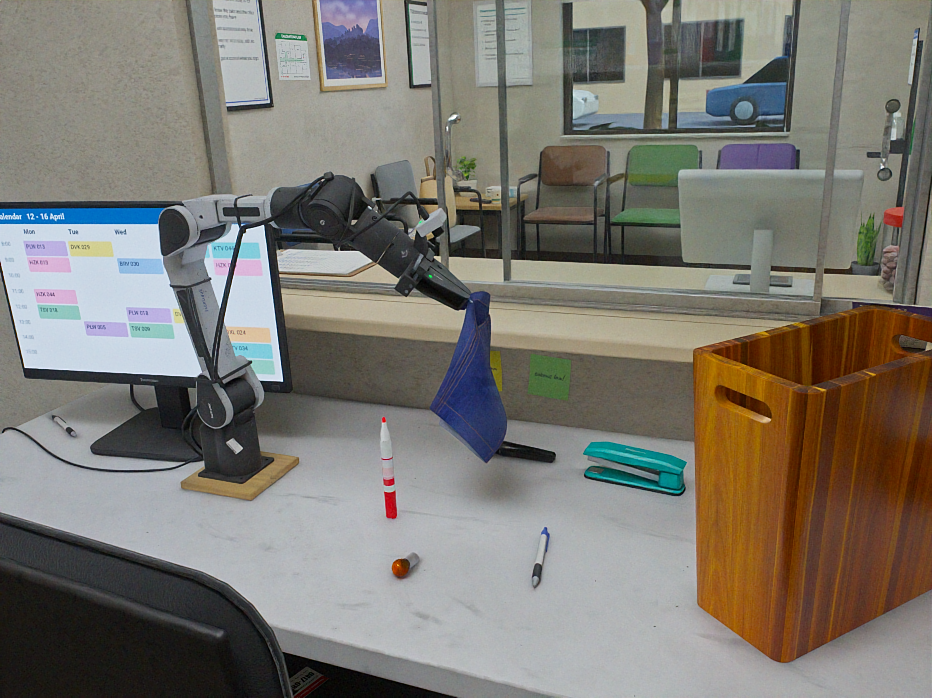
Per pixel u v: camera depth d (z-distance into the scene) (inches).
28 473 54.78
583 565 41.82
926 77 46.03
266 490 51.03
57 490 52.25
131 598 27.34
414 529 45.86
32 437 60.08
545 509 47.33
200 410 50.29
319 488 50.97
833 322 38.08
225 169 66.41
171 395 58.63
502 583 40.65
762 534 33.33
